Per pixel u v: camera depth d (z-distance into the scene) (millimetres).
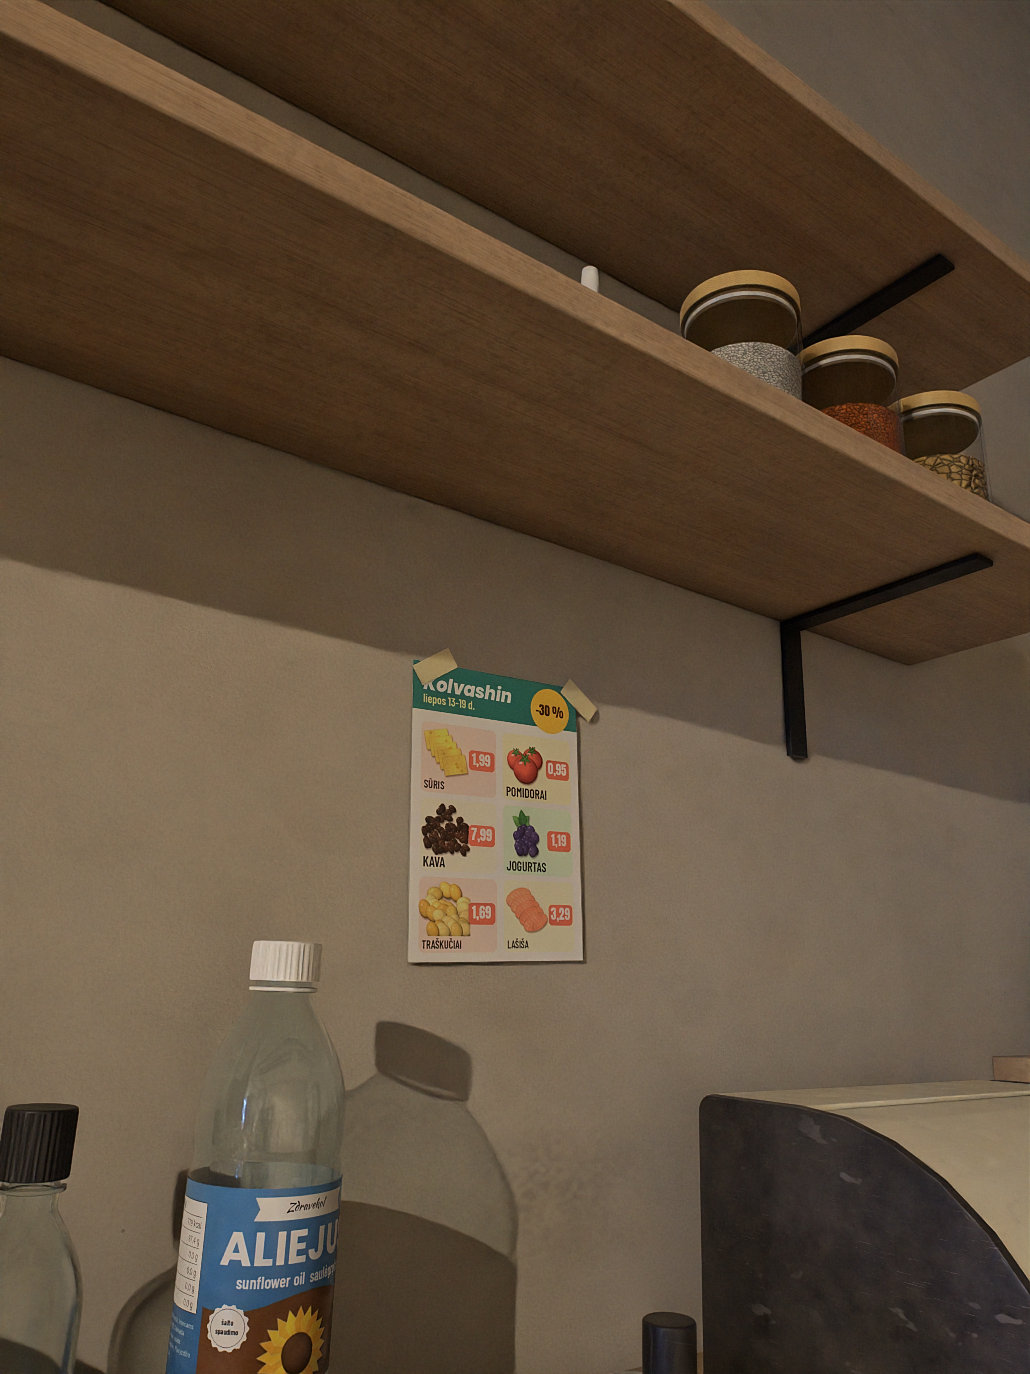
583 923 747
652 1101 746
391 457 691
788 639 959
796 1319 595
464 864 694
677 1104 759
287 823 630
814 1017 870
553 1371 648
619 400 616
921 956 980
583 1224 687
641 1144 731
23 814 542
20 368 597
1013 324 984
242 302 537
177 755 599
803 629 968
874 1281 560
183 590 625
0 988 517
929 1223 541
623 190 837
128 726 586
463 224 507
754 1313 619
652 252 907
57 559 584
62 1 671
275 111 755
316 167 460
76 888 549
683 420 635
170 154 441
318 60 726
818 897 910
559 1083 702
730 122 767
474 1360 619
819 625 973
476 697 733
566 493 733
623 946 764
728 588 893
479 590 763
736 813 872
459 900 685
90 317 553
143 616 607
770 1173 631
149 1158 539
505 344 566
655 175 820
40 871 541
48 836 547
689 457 678
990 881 1082
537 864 730
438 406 628
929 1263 537
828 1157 600
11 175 455
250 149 440
